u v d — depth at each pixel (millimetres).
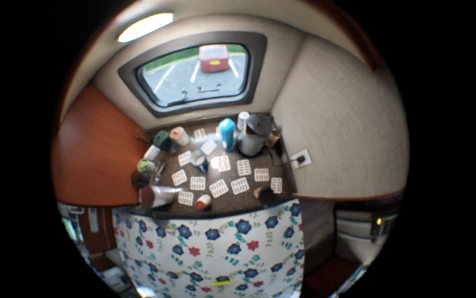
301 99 301
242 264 331
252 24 142
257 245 384
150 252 312
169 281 219
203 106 475
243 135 394
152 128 541
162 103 441
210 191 450
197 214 1131
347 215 675
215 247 382
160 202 313
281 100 440
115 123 289
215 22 134
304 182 344
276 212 460
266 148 500
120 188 289
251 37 183
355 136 120
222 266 326
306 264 657
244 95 443
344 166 160
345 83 106
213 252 367
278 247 366
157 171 451
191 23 123
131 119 406
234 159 518
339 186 172
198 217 1114
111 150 267
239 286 247
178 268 292
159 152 531
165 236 385
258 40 192
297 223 420
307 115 292
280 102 454
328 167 221
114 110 270
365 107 73
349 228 531
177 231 408
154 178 464
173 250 350
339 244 567
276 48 216
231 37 183
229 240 402
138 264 227
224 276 290
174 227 417
